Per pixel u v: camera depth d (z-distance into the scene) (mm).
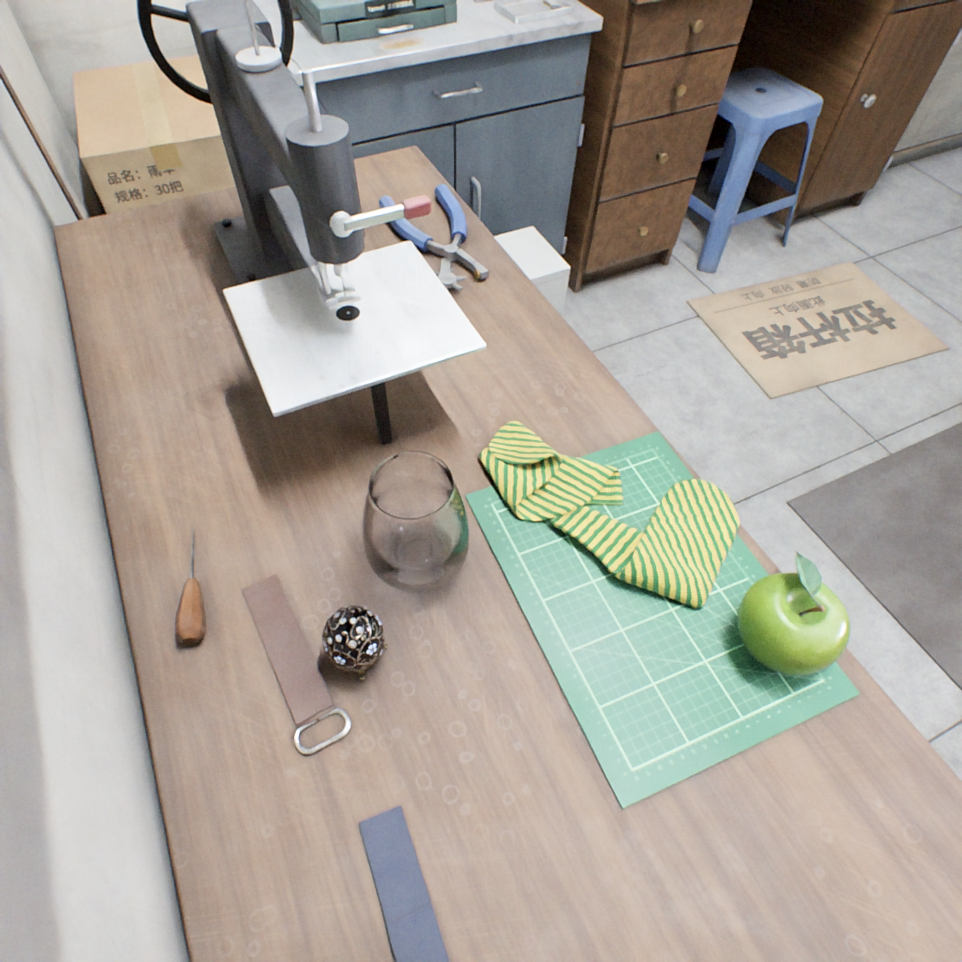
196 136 1273
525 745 494
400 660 531
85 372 719
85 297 795
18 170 832
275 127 519
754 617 501
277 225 721
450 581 575
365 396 705
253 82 559
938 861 453
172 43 1524
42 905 293
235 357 738
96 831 369
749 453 1647
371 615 496
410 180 967
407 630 547
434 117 1426
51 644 404
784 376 1806
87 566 523
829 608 493
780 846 457
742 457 1639
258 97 546
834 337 1906
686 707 510
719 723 503
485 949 419
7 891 273
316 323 602
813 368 1827
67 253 847
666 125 1661
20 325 591
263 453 656
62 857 324
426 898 433
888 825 466
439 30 1352
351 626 479
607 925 428
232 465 647
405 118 1399
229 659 529
